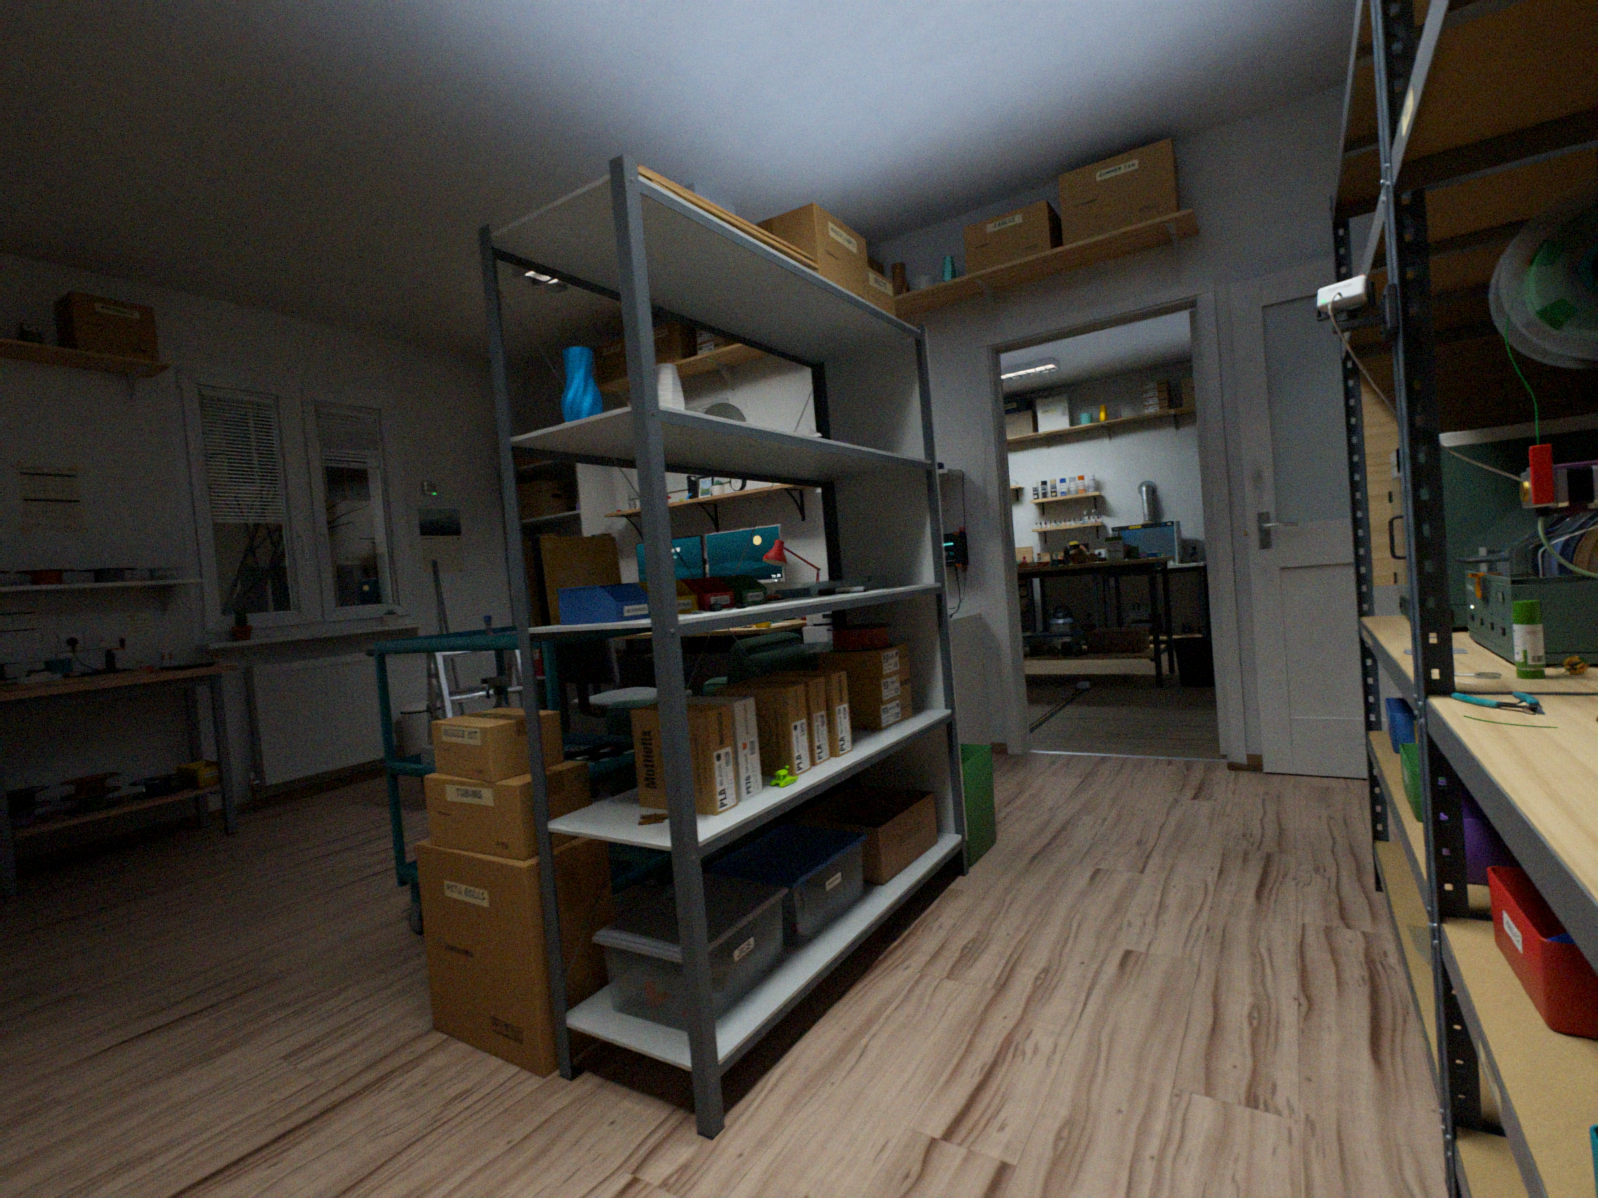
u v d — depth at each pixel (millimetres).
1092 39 2613
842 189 3485
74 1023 1979
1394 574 1960
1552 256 851
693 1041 1374
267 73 2436
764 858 1922
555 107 2728
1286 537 3102
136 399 3770
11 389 3401
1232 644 3325
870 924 1899
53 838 3432
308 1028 1856
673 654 1352
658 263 1704
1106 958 1861
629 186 1326
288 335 4366
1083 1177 1214
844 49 2556
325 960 2218
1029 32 2551
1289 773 3155
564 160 3063
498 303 1564
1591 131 946
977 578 3930
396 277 3999
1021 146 3252
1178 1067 1450
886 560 2532
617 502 5266
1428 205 1188
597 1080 1562
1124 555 5722
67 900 2922
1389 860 1968
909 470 2465
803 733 1814
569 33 2376
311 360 4462
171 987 2132
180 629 3866
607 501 5207
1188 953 1851
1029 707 5070
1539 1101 721
